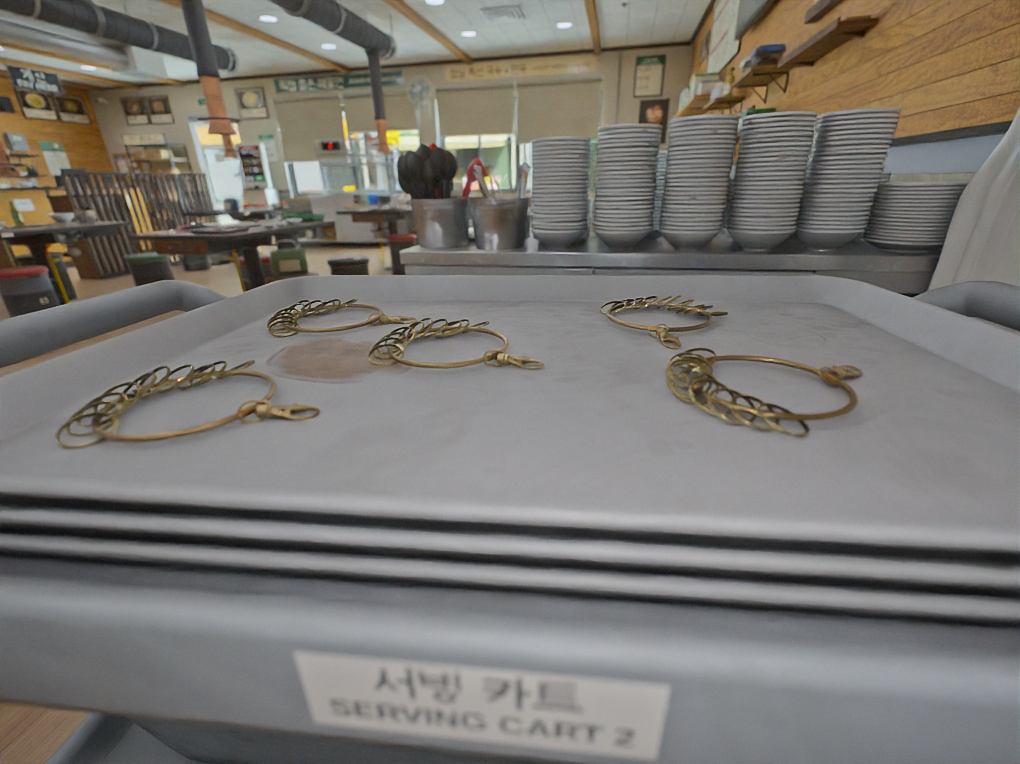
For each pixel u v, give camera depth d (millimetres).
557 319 472
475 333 434
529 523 161
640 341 403
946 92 1262
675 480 217
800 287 521
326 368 359
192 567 217
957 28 1238
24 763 878
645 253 1276
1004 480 212
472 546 167
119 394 295
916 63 1402
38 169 7872
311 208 8492
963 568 151
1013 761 138
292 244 6504
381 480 221
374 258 6817
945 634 178
